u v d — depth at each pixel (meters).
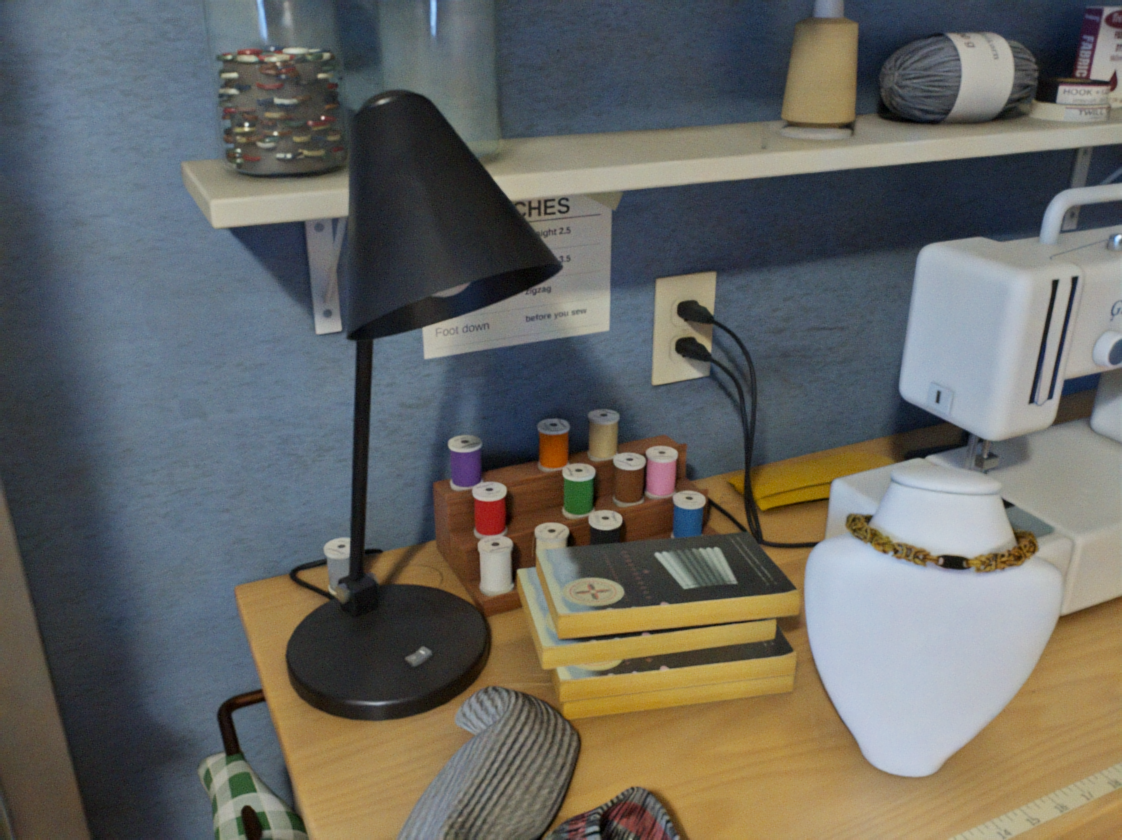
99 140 0.740
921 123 0.962
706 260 1.011
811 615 0.662
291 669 0.767
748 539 0.815
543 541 0.869
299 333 0.858
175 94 0.750
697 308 0.989
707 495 0.970
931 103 0.925
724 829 0.643
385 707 0.733
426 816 0.616
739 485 1.053
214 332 0.827
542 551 0.801
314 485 0.917
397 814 0.655
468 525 0.914
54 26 0.702
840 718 0.739
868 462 1.090
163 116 0.752
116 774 0.939
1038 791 0.673
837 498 0.904
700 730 0.728
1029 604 0.607
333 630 0.802
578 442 1.026
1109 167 1.214
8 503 0.807
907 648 0.634
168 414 0.836
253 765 1.001
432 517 0.984
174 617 0.906
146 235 0.777
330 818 0.652
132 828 0.968
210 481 0.873
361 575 0.813
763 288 1.055
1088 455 0.950
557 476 0.936
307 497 0.918
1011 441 0.979
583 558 0.787
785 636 0.831
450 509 0.899
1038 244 0.816
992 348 0.751
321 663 0.767
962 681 0.639
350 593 0.806
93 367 0.797
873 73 1.014
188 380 0.833
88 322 0.783
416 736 0.722
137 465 0.840
